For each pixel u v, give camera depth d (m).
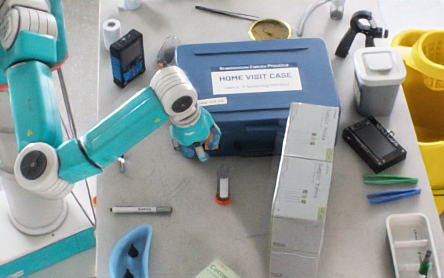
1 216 2.713
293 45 2.207
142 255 1.946
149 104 1.661
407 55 2.890
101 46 2.389
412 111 3.209
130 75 2.279
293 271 1.884
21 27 1.803
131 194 2.065
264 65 2.161
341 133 2.184
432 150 2.685
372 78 2.106
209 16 2.464
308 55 2.183
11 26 1.813
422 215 1.983
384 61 2.134
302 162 1.838
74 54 3.525
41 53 1.807
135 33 2.226
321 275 1.919
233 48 2.200
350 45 2.312
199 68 2.156
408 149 2.149
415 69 2.853
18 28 1.811
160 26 2.439
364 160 2.122
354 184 2.081
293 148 1.863
